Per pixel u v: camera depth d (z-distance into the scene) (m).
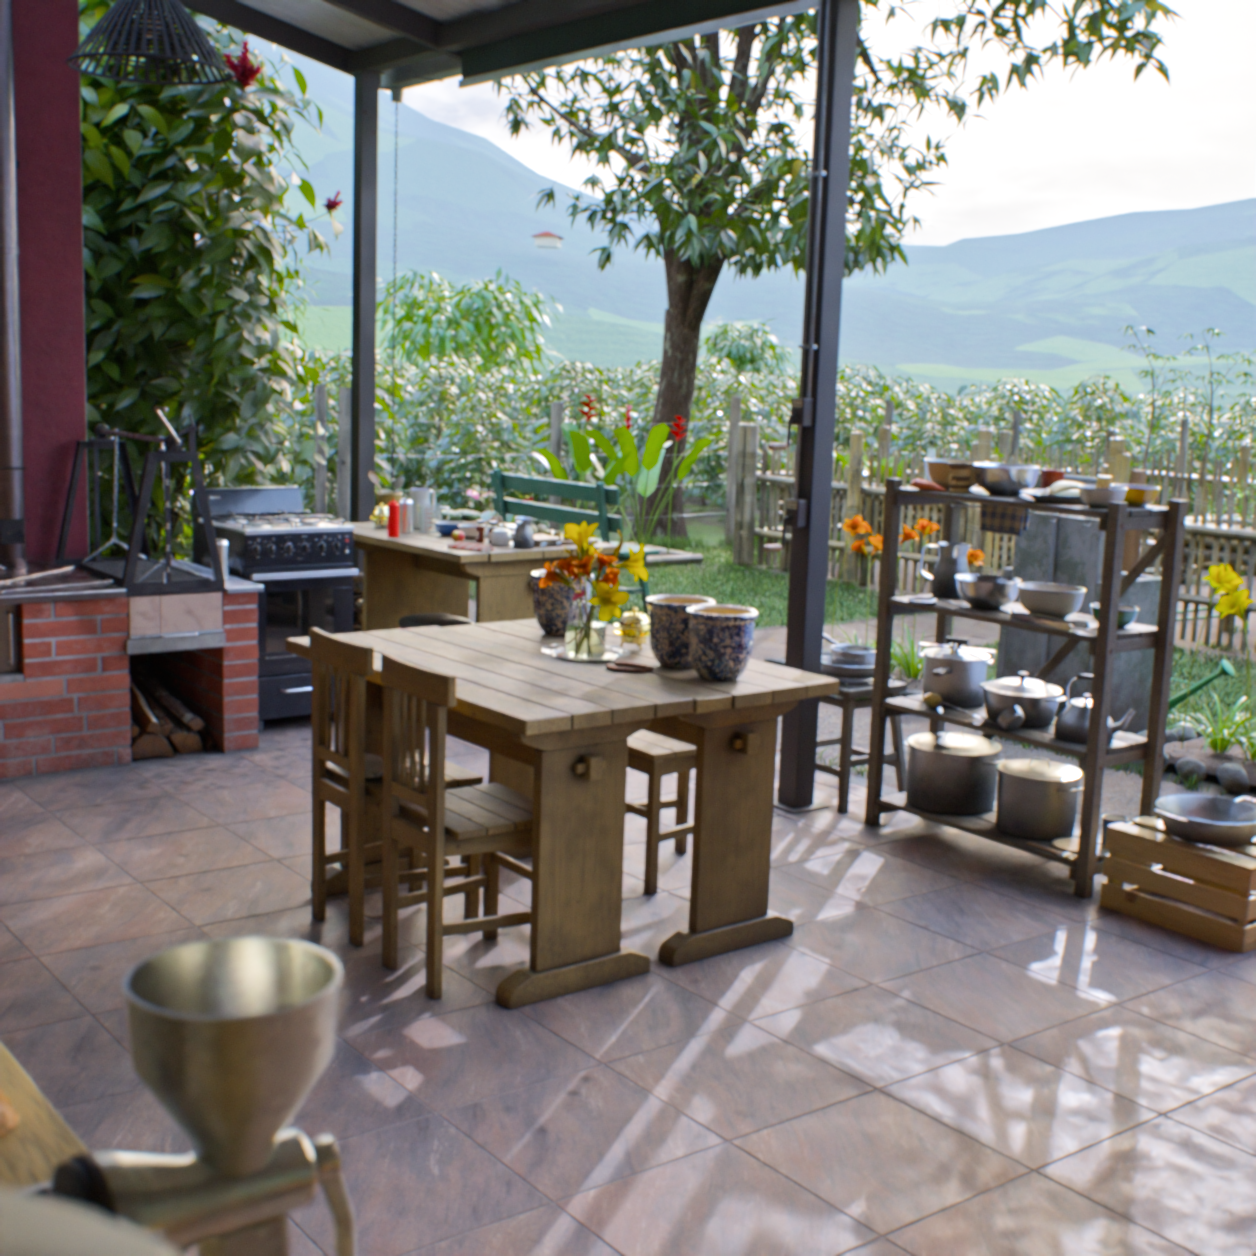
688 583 11.971
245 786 5.946
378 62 7.970
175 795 5.790
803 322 5.635
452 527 7.617
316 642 4.410
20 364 6.401
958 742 5.582
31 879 4.814
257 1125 1.055
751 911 4.478
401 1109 3.425
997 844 5.552
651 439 12.853
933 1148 3.336
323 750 4.429
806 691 4.322
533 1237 2.939
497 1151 3.257
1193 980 4.336
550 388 16.050
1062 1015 4.065
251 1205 1.082
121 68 8.160
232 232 8.049
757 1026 3.934
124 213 7.932
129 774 6.052
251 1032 1.017
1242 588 13.010
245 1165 1.077
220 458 8.126
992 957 4.459
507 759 5.112
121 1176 1.029
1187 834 4.696
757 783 4.413
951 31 10.555
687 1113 3.456
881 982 4.250
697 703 4.081
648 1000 4.069
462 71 7.580
